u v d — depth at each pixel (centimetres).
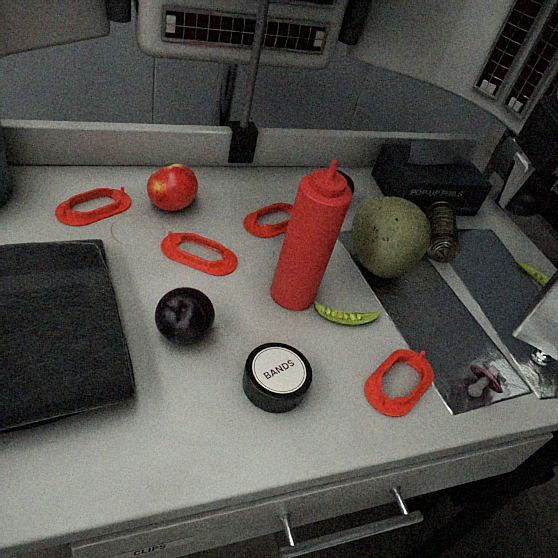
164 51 69.0
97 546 41.0
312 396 51.1
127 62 102.0
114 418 45.3
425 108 131.9
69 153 69.1
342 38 77.0
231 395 49.3
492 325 64.0
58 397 41.7
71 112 106.0
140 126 70.3
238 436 46.4
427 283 67.5
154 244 62.5
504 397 55.9
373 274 66.6
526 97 68.8
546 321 57.1
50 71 99.0
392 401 51.7
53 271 51.4
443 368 57.2
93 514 39.3
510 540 127.1
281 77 113.9
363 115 127.8
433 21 74.1
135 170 72.9
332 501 50.7
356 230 64.1
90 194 65.7
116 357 45.8
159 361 50.5
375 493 53.0
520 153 56.8
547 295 55.3
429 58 77.3
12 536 37.2
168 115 112.7
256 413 48.5
